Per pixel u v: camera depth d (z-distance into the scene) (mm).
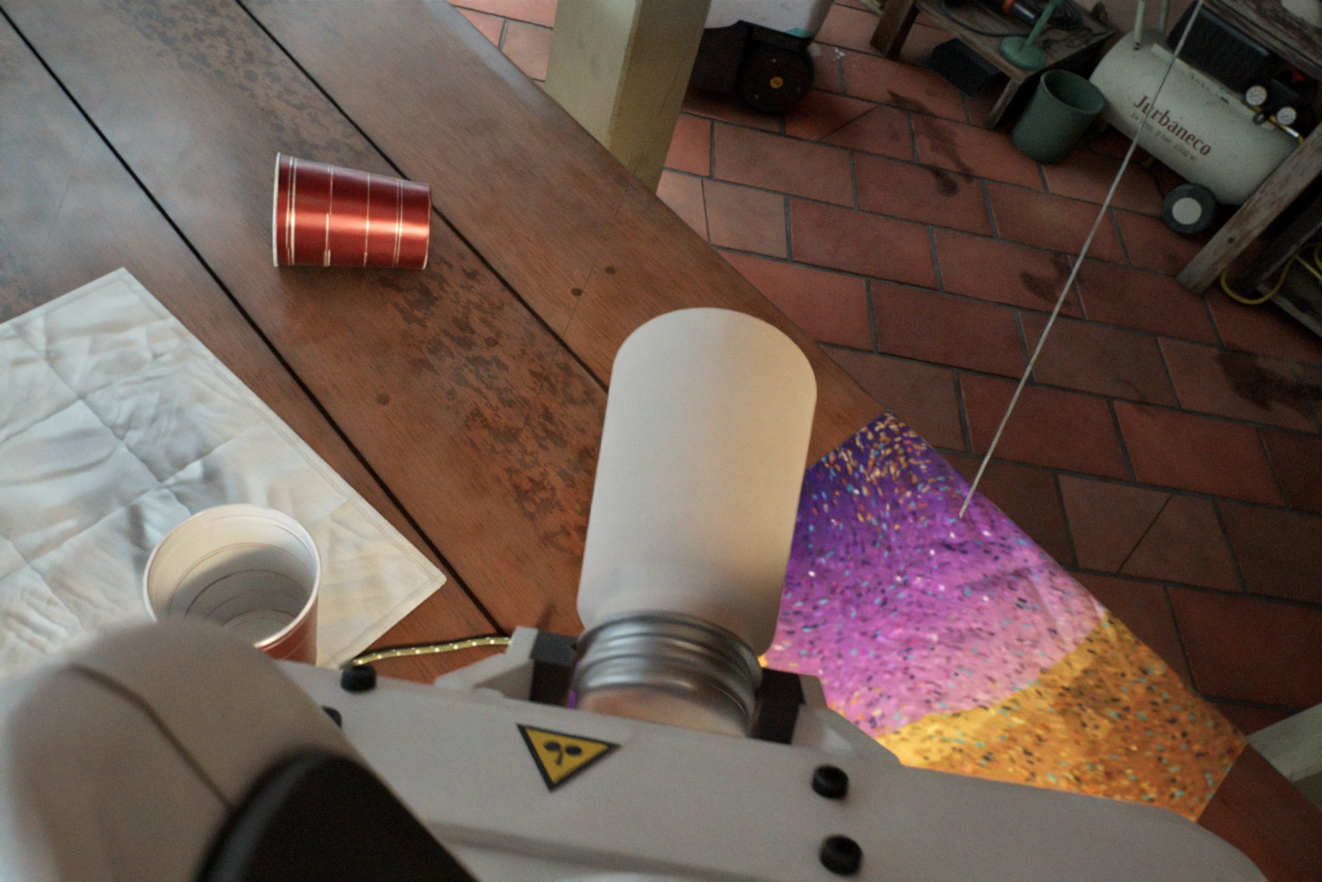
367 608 640
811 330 2023
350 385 740
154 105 867
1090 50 2702
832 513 768
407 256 780
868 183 2359
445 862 57
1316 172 2073
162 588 519
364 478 696
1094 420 2050
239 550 563
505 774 148
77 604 600
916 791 161
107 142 834
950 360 2061
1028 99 2633
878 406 846
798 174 2320
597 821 141
